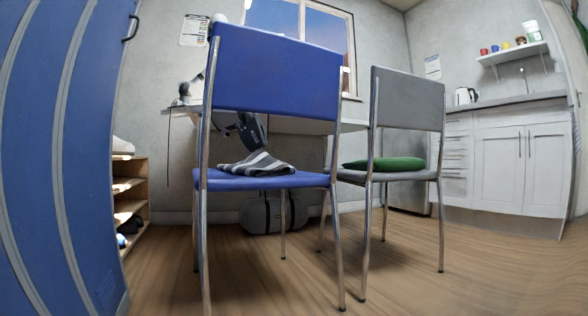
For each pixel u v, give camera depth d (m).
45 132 0.192
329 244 1.203
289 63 0.549
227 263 0.919
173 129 1.404
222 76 0.470
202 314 0.536
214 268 0.856
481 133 1.204
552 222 0.630
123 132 1.251
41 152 0.180
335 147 0.645
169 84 1.393
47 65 0.164
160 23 1.348
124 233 0.935
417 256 0.958
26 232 0.080
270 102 0.535
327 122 1.143
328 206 1.869
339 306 0.605
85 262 0.282
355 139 2.021
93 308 0.234
